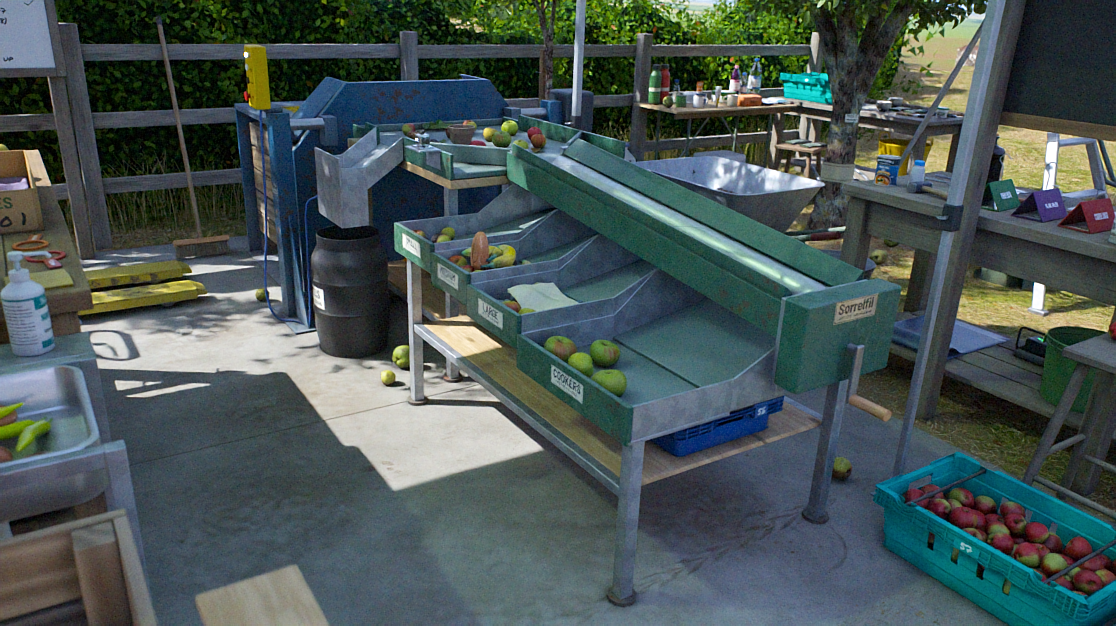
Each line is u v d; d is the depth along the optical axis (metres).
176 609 2.151
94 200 4.861
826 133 9.048
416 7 6.601
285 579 1.032
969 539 2.208
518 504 2.643
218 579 2.264
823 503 2.595
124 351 3.630
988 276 4.933
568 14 7.410
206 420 3.083
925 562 2.379
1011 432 3.213
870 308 2.190
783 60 8.285
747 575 2.353
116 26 5.294
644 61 6.597
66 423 1.578
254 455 2.865
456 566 2.348
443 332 3.072
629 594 2.233
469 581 2.291
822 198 5.721
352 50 5.457
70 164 4.603
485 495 2.684
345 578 2.285
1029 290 4.820
